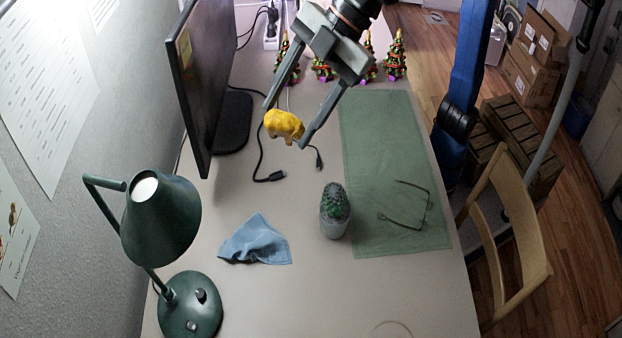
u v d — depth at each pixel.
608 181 1.570
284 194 0.747
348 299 0.604
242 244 0.655
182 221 0.316
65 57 0.358
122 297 0.532
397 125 0.887
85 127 0.432
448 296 0.599
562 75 2.056
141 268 0.631
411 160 0.812
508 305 0.636
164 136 0.792
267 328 0.567
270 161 0.804
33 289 0.277
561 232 1.510
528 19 2.017
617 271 1.289
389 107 0.931
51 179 0.339
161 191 0.297
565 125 2.071
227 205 0.726
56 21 0.320
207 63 0.645
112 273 0.505
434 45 2.631
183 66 0.504
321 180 0.772
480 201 1.319
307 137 0.521
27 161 0.284
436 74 2.358
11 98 0.244
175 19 0.823
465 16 0.779
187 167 0.790
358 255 0.659
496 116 1.383
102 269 0.471
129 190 0.299
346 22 0.429
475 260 1.329
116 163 0.543
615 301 1.173
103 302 0.460
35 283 0.283
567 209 1.608
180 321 0.541
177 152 0.891
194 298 0.570
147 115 0.685
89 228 0.440
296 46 0.486
